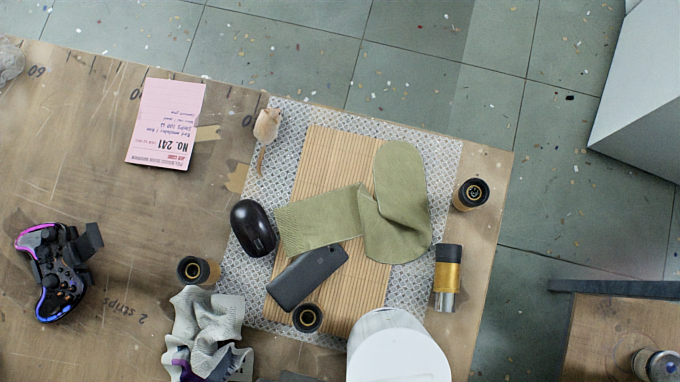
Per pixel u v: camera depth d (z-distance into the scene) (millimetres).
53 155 818
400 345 578
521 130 1645
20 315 772
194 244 791
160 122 826
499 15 1717
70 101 835
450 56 1692
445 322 768
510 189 1612
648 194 1605
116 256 788
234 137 821
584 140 1638
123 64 845
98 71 844
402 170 802
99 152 818
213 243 791
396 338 579
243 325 769
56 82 841
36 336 767
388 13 1721
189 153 813
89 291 779
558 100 1663
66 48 852
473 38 1703
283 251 783
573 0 1727
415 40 1703
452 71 1682
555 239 1581
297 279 765
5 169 815
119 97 835
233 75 1685
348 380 575
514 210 1600
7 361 760
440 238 790
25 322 770
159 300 776
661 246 1575
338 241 777
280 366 758
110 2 1739
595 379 1300
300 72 1685
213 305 748
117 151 818
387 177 800
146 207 802
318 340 765
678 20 1267
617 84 1549
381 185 798
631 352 1311
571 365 1307
